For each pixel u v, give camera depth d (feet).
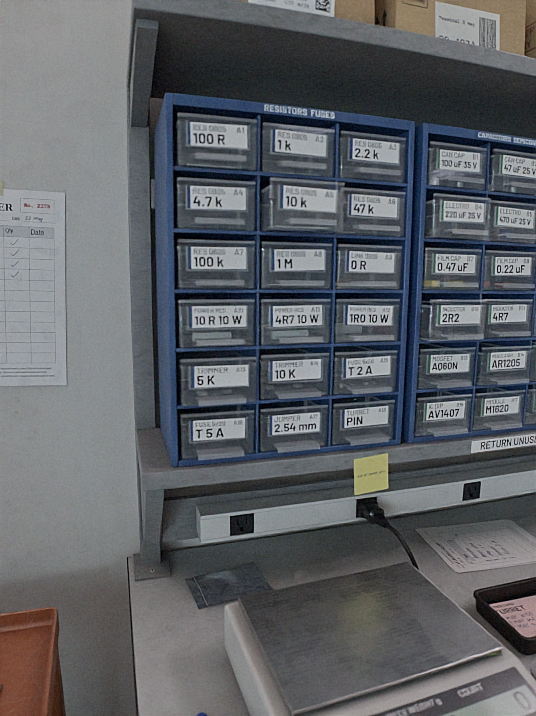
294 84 2.118
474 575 2.429
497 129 2.677
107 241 2.367
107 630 2.662
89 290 2.377
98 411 2.475
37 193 2.241
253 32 1.654
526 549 2.652
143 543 2.476
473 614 2.134
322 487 2.542
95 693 2.697
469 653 1.542
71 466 2.477
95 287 2.383
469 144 2.152
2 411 2.343
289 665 1.502
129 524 2.609
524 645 1.861
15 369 2.328
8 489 2.404
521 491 2.787
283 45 1.750
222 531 2.284
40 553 2.495
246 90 2.193
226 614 1.827
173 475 1.871
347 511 2.463
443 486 2.613
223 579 2.405
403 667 1.490
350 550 2.677
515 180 2.360
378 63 1.886
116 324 2.438
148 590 2.306
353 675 1.461
